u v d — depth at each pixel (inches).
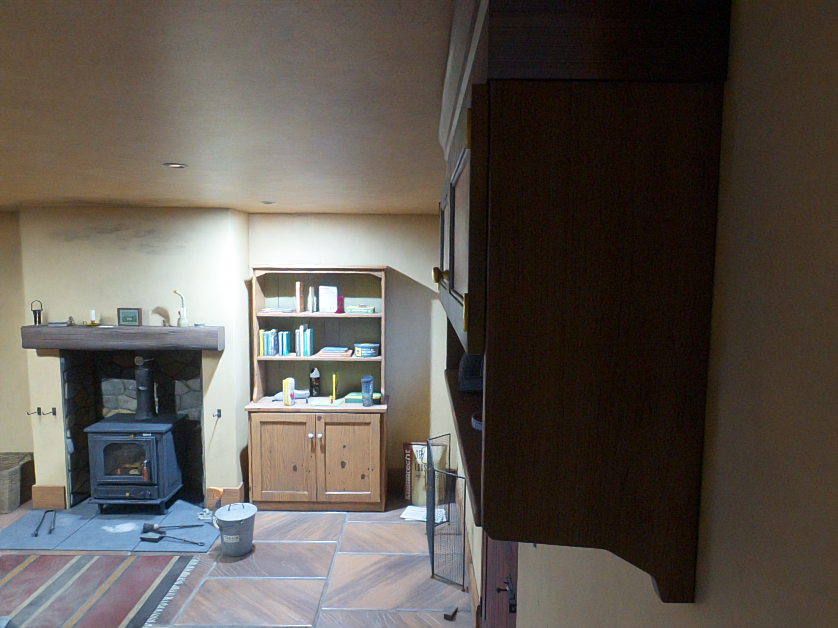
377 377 174.64
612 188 22.36
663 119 22.10
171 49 39.32
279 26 35.38
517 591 67.13
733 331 21.31
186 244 155.53
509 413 23.25
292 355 168.22
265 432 160.13
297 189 114.80
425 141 68.60
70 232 155.24
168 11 33.31
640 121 22.11
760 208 19.66
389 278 172.89
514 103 22.05
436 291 173.27
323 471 160.90
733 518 21.17
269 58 40.98
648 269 22.67
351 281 171.77
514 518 23.69
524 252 22.61
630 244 22.58
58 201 141.10
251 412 160.06
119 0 31.91
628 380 23.11
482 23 23.75
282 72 44.00
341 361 174.16
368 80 45.79
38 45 38.65
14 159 82.56
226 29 35.88
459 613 115.87
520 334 22.93
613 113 22.08
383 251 172.10
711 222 22.49
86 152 76.97
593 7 21.55
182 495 171.22
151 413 166.42
